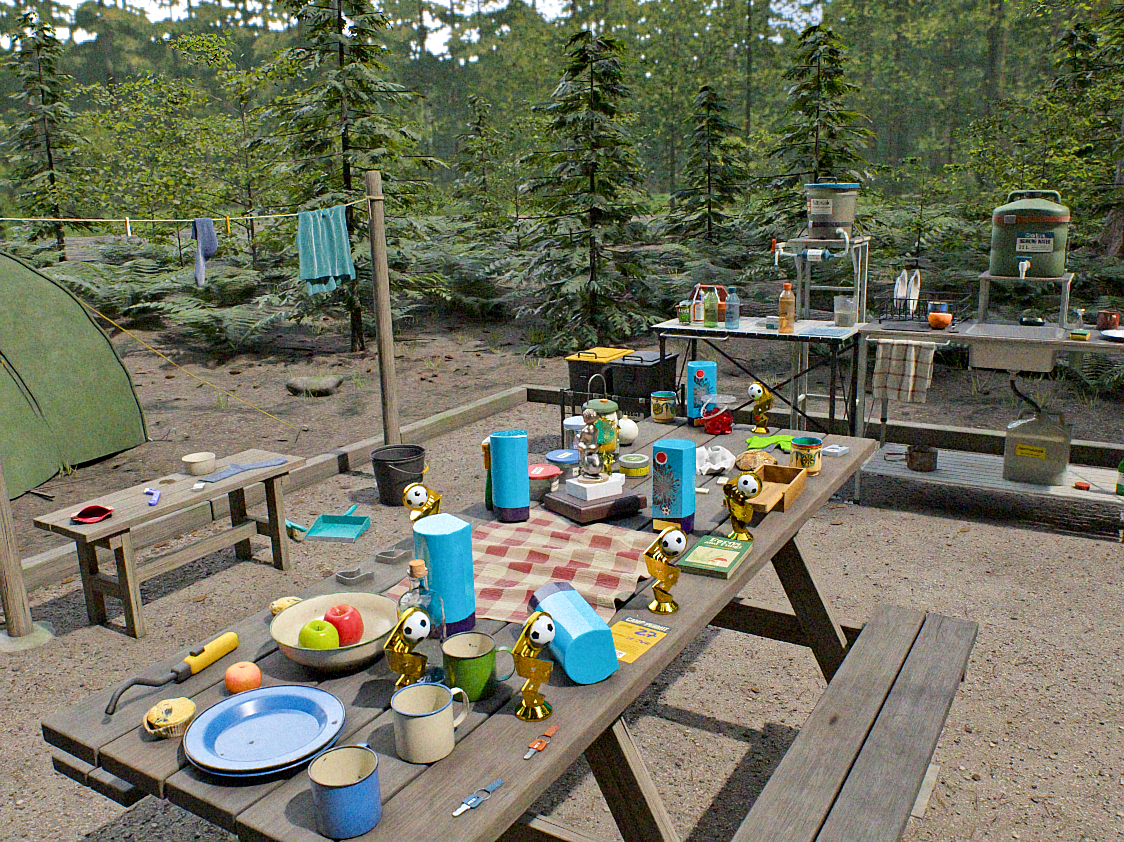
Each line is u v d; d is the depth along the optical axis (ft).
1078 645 10.166
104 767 4.525
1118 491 13.119
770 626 8.390
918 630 7.675
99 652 10.647
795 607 8.082
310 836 3.870
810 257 15.405
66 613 11.668
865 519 14.126
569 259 28.941
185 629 11.185
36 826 7.689
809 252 15.407
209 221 12.731
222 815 4.078
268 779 4.257
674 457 6.910
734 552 6.564
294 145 27.255
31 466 16.244
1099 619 10.735
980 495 15.005
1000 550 12.804
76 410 17.679
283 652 5.128
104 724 4.728
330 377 22.958
